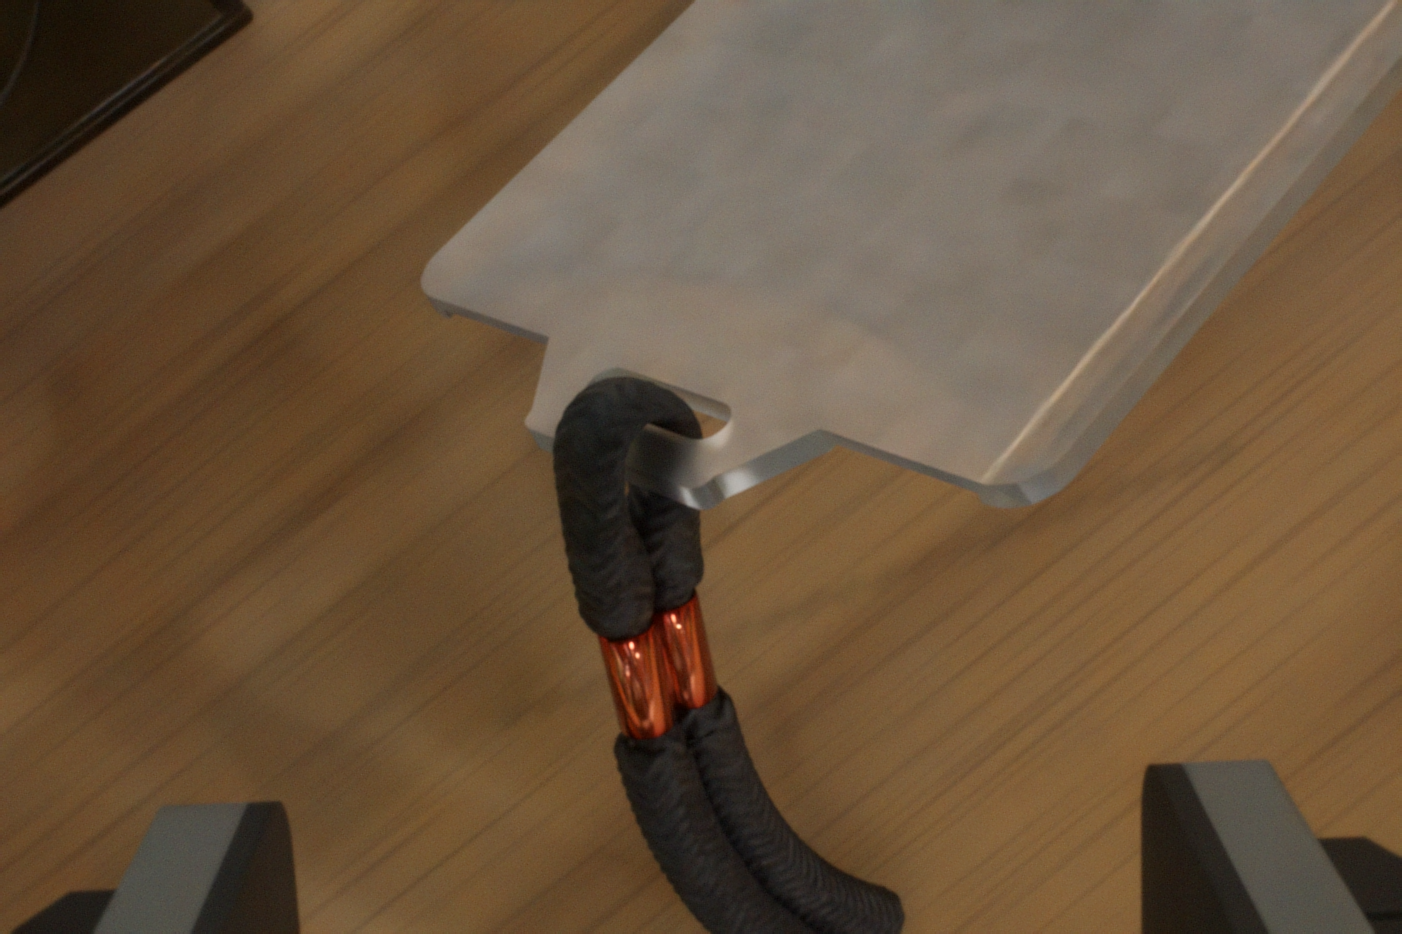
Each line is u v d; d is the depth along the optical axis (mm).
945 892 218
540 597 231
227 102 248
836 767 222
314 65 247
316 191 244
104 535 240
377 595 234
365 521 236
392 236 242
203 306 244
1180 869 141
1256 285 226
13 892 233
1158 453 224
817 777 223
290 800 231
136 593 238
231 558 237
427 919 226
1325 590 219
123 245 247
